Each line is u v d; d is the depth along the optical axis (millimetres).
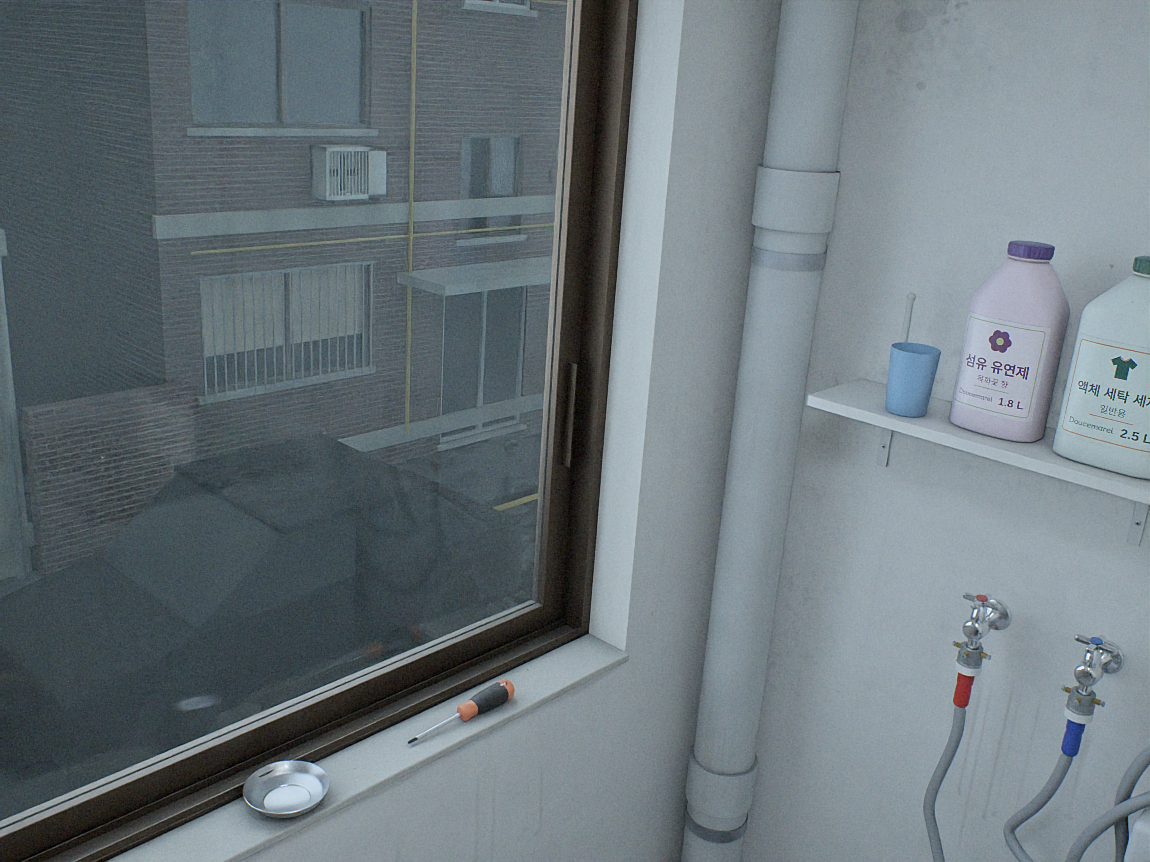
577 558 1906
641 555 1861
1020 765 1760
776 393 1774
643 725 2013
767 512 1841
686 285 1751
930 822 1800
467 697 1730
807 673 2015
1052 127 1543
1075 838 1719
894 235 1736
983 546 1732
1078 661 1662
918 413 1619
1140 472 1421
